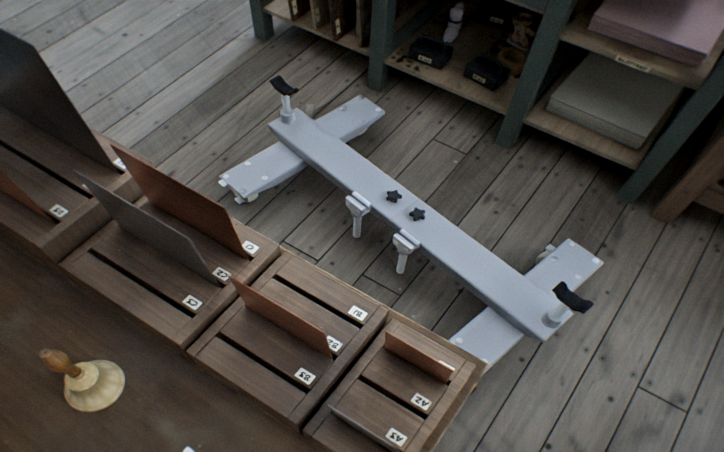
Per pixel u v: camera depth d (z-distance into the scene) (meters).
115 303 0.815
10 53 0.713
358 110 1.991
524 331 1.520
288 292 0.842
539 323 1.501
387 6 1.901
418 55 2.080
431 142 2.116
